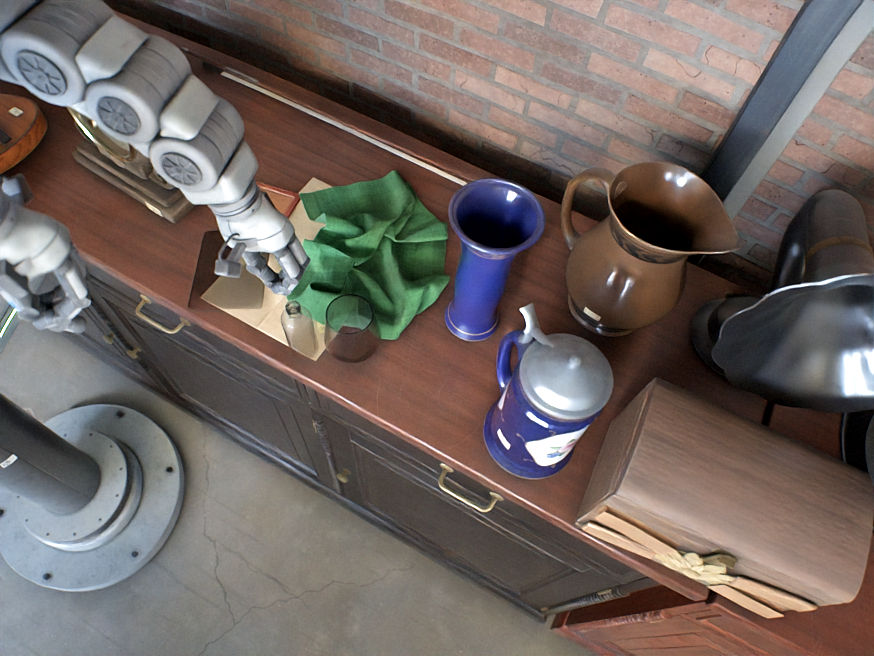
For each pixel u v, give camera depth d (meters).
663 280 0.790
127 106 0.527
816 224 0.702
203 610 1.540
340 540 1.656
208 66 1.149
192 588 1.565
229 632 1.520
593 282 0.823
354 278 0.936
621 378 0.891
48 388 1.803
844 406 0.720
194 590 1.563
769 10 0.734
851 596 0.593
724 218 0.746
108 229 0.954
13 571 1.538
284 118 1.105
